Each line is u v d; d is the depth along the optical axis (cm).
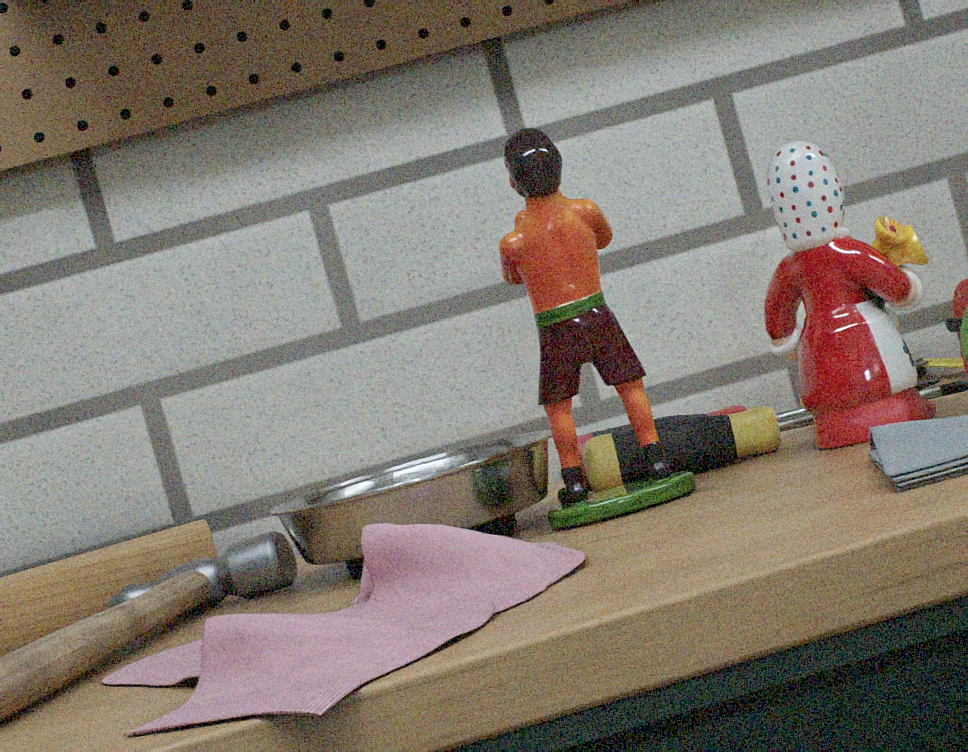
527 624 93.5
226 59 148.1
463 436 152.0
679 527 110.8
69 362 149.7
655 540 108.5
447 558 106.5
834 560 90.9
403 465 139.0
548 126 152.4
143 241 150.1
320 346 151.1
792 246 126.3
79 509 149.8
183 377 150.3
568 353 122.9
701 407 153.4
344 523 125.8
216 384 150.5
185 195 150.3
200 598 131.1
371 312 151.4
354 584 125.4
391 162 151.5
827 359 125.1
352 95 151.2
